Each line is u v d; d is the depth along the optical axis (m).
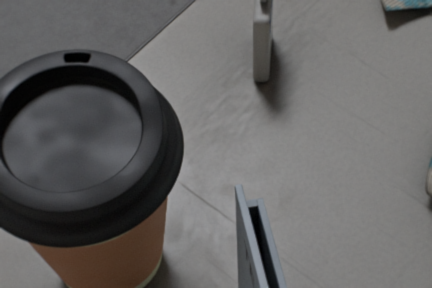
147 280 0.400
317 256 0.417
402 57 0.479
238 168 0.445
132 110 0.332
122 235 0.330
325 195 0.435
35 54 1.632
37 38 1.652
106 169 0.321
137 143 0.325
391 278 0.410
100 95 0.336
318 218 0.428
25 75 0.331
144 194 0.316
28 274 0.417
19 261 0.421
